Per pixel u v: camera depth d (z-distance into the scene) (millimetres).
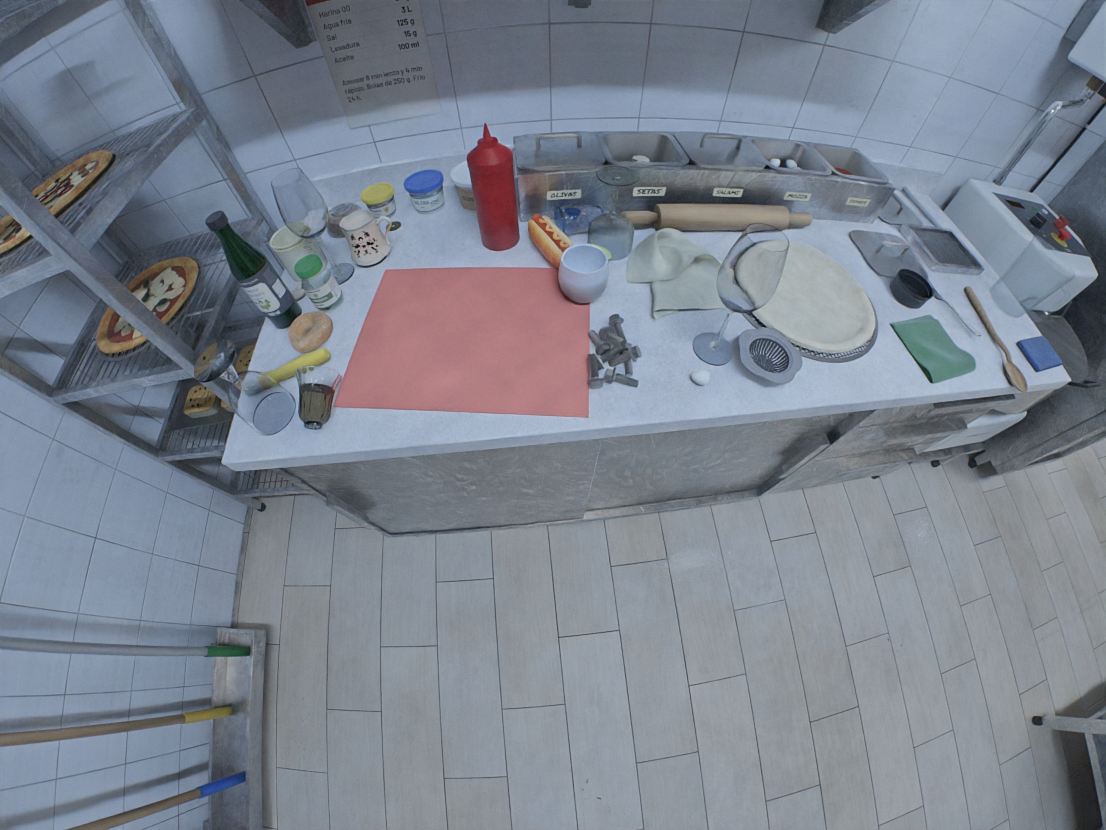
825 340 631
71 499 715
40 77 431
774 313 660
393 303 697
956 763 901
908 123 739
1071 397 917
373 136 759
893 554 1270
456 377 617
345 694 1133
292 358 654
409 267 746
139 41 460
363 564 1335
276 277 615
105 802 582
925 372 604
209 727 995
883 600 1198
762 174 711
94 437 800
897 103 699
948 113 695
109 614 765
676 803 965
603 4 571
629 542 1353
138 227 801
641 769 1020
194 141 665
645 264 715
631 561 1323
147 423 988
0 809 363
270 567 1326
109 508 826
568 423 579
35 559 599
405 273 733
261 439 582
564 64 672
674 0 562
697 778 996
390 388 612
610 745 1059
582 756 1047
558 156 720
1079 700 899
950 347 625
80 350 709
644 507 1236
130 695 761
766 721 1058
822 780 951
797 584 1253
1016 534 1249
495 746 1066
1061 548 1193
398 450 579
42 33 372
